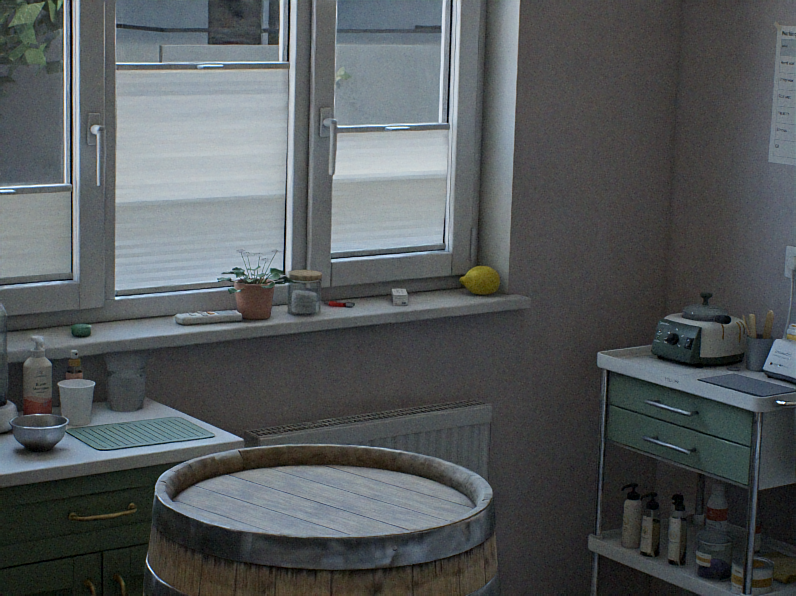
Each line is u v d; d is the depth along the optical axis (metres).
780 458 4.267
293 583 3.016
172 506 3.153
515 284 4.701
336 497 3.348
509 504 4.810
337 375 4.425
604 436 4.617
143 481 3.649
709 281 4.878
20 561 3.521
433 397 4.606
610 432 4.602
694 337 4.535
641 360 4.620
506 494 4.798
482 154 4.730
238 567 3.041
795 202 4.612
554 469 4.881
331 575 3.015
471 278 4.640
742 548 4.679
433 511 3.281
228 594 3.051
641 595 5.148
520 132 4.630
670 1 4.851
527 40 4.595
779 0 4.602
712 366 4.574
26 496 3.506
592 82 4.741
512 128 4.623
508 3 4.597
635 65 4.816
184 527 3.108
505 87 4.633
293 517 3.220
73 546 3.582
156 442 3.688
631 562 4.541
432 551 3.073
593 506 4.986
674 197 4.960
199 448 3.691
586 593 5.023
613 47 4.763
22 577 3.528
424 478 3.489
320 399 4.408
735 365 4.594
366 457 3.561
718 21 4.777
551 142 4.694
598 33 4.726
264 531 3.030
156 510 3.212
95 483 3.587
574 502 4.943
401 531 3.052
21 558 3.521
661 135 4.910
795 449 4.184
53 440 3.593
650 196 4.923
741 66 4.724
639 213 4.910
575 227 4.787
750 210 4.738
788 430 4.268
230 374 4.250
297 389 4.365
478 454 4.593
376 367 4.488
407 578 3.052
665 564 4.535
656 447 4.470
